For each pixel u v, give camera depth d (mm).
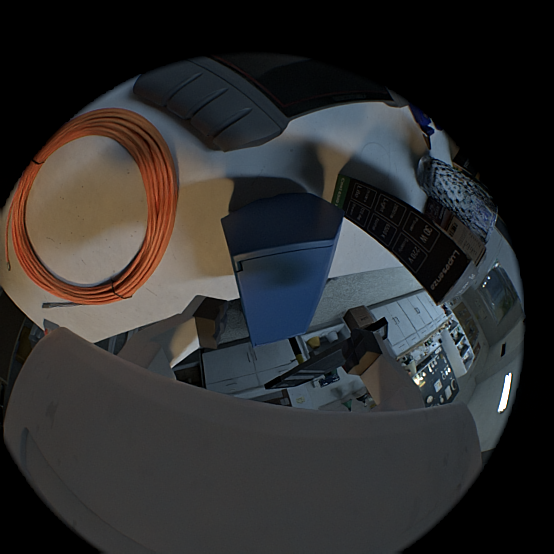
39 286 84
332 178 112
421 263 67
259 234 75
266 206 101
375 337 63
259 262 74
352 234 177
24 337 569
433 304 1831
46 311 125
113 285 143
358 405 1771
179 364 1864
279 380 889
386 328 653
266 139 61
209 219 134
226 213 133
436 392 1450
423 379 1658
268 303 101
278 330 134
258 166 99
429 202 108
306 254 75
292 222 81
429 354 1854
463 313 1993
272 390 1781
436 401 1370
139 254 132
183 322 57
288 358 1674
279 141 79
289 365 1637
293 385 1214
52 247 76
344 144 76
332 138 72
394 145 55
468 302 2160
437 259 53
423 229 56
